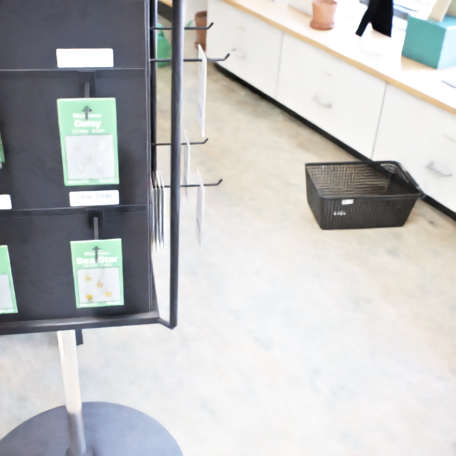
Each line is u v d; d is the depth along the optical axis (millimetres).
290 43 3032
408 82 2471
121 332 1929
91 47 791
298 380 1803
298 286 2148
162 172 2745
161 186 1003
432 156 2456
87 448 1444
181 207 2522
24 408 1678
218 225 2429
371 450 1620
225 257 2264
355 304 2085
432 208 2602
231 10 3392
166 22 4512
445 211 2560
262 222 2460
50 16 763
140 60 809
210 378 1794
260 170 2799
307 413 1708
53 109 826
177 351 1874
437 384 1814
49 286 980
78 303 912
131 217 935
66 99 742
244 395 1749
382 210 2400
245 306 2052
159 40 3710
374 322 2018
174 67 784
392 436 1658
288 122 3224
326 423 1683
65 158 782
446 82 2474
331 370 1840
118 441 1570
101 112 757
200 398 1733
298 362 1860
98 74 809
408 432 1671
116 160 794
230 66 3538
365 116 2718
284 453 1600
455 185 2396
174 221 907
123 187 906
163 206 999
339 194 2614
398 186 2738
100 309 1021
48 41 778
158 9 4639
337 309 2061
